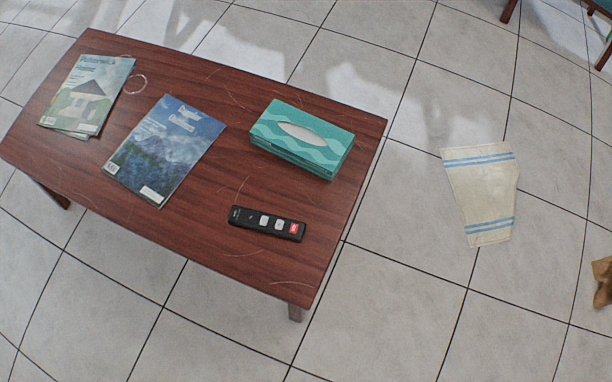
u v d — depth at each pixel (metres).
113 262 1.363
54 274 1.333
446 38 1.825
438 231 1.431
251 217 0.964
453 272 1.370
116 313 1.289
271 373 1.228
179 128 1.078
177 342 1.259
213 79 1.152
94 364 1.210
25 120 1.097
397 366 1.239
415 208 1.467
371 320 1.302
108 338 1.251
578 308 1.302
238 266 0.933
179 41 1.787
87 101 1.111
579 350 1.232
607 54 1.676
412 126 1.611
